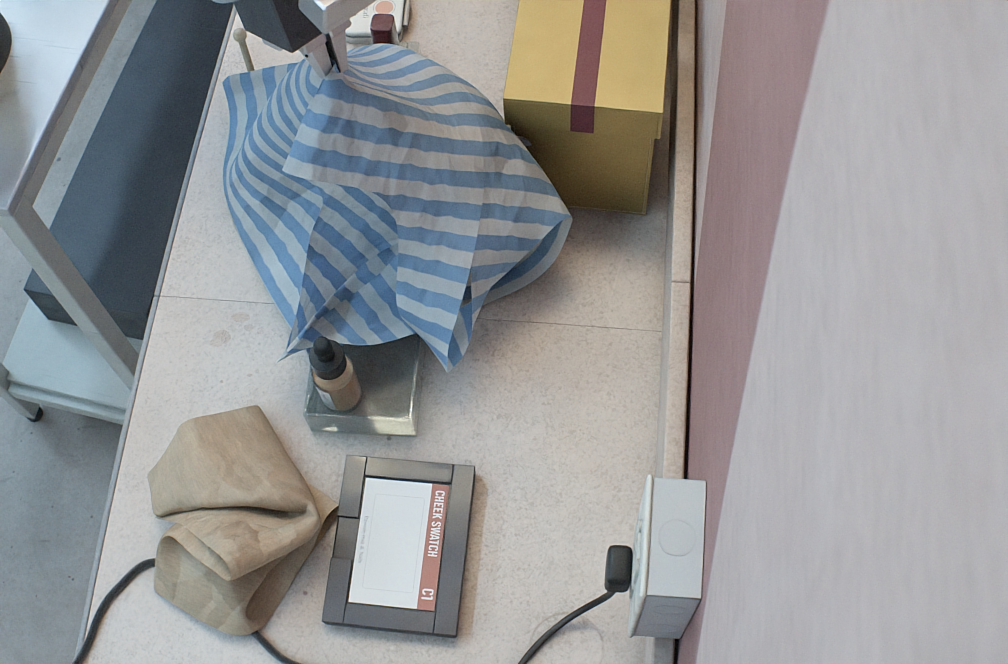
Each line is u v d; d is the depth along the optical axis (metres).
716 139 0.753
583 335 0.940
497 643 0.836
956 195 0.219
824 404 0.341
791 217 0.427
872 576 0.263
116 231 1.681
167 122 1.763
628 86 0.860
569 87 0.862
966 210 0.212
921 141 0.247
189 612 0.844
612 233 0.980
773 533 0.414
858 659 0.267
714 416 0.655
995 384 0.189
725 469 0.581
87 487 1.774
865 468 0.281
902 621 0.233
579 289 0.959
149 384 0.940
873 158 0.294
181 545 0.836
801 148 0.411
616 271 0.964
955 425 0.210
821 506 0.332
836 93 0.348
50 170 2.044
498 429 0.909
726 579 0.537
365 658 0.836
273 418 0.922
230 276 0.980
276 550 0.812
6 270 1.956
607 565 0.716
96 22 1.206
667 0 0.896
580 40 0.881
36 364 1.705
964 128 0.214
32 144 1.138
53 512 1.758
